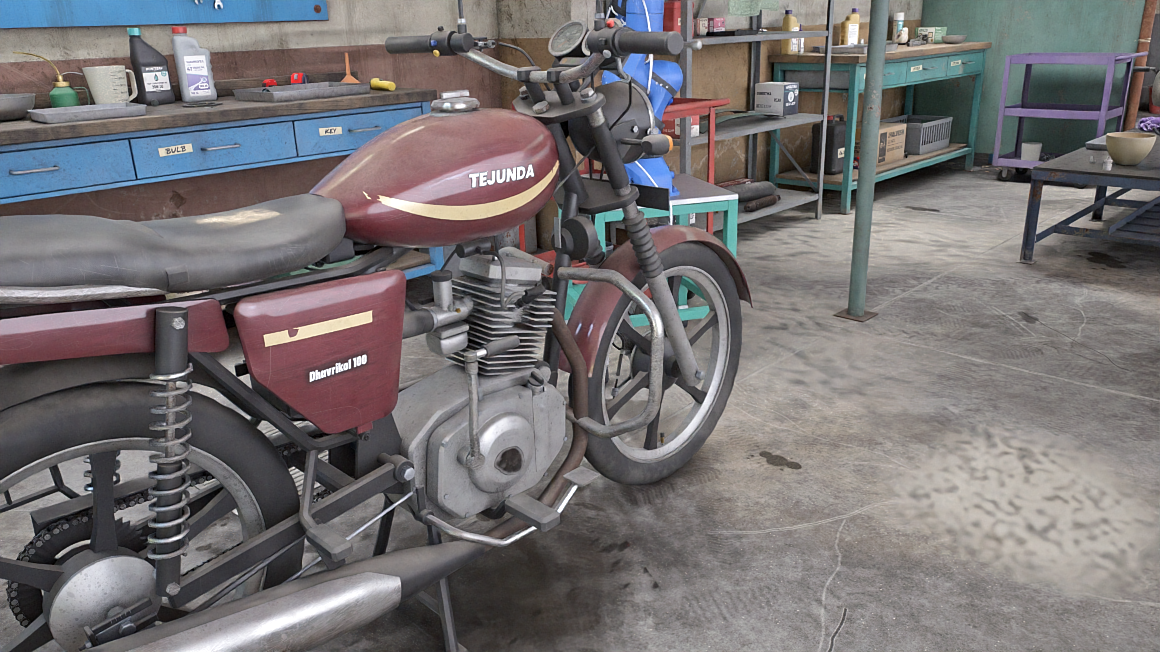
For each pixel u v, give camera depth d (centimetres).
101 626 111.5
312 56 347.9
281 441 142.0
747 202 452.0
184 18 308.9
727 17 453.8
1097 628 156.4
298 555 138.4
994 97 590.4
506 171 138.8
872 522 191.0
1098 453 217.1
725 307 213.4
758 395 256.5
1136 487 201.3
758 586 170.9
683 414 245.8
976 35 588.3
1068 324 305.1
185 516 111.8
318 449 130.1
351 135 307.2
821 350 289.0
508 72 163.2
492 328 156.5
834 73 469.2
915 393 254.3
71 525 121.4
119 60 298.5
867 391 256.7
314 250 119.4
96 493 116.9
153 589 120.8
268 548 126.1
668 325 187.3
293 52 342.0
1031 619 159.2
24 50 278.3
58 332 99.7
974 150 592.0
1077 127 559.6
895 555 179.2
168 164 265.0
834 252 405.9
